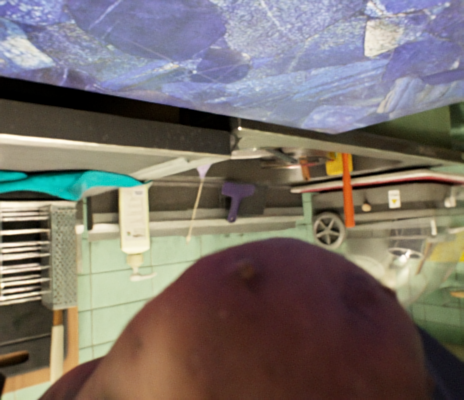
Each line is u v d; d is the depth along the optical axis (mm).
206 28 223
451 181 1148
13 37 220
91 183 599
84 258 871
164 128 408
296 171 1179
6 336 707
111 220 882
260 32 231
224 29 225
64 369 784
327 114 420
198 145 435
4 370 704
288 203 1279
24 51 238
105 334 888
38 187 505
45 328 749
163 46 242
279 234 1288
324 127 478
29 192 657
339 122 458
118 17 206
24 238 729
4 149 371
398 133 779
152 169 545
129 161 474
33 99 793
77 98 757
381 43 255
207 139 444
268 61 273
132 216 831
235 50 253
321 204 1180
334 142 598
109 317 897
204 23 217
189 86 313
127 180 602
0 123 310
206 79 300
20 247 725
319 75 305
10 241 714
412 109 419
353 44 254
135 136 386
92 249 885
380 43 255
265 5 202
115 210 892
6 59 247
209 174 1002
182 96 336
